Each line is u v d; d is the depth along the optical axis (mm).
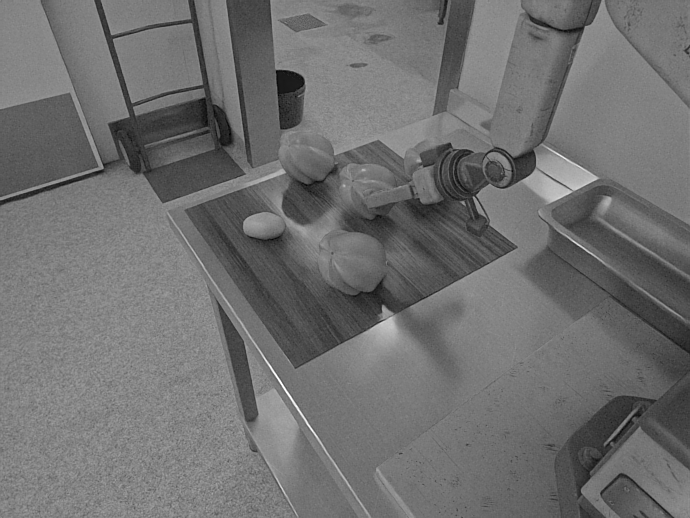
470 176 628
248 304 722
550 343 669
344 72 3193
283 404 1359
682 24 351
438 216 865
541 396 613
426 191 671
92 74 2180
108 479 1408
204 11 2195
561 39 465
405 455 559
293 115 2662
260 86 2197
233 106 2355
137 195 2288
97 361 1674
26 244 2052
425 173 661
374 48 3456
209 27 2219
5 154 2089
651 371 641
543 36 472
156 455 1458
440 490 533
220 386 1618
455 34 1054
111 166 2439
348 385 634
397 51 3430
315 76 3146
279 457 1258
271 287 744
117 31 2133
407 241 819
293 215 859
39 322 1780
